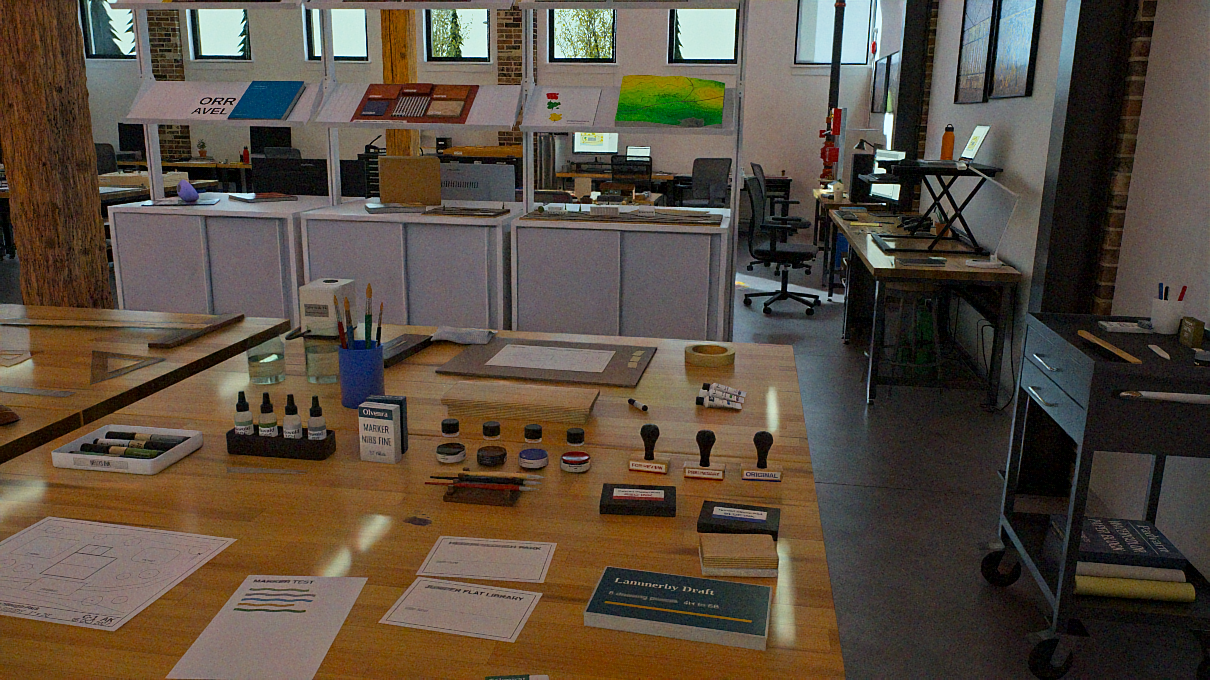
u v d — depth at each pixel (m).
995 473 3.965
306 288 2.125
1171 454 2.285
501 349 2.059
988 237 5.374
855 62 11.393
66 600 1.001
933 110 7.241
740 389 1.812
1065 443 3.751
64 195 4.009
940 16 7.157
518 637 0.946
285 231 3.626
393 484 1.326
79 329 2.207
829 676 0.888
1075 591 2.517
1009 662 2.587
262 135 12.411
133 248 3.724
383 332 2.227
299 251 3.649
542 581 1.057
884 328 6.122
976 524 3.464
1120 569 2.558
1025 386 2.808
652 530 1.193
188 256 3.694
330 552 1.120
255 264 3.679
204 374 1.854
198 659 0.898
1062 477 3.765
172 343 2.048
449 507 1.252
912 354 5.287
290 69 12.481
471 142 12.327
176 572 1.065
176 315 2.372
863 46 11.336
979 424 4.598
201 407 1.651
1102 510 3.468
